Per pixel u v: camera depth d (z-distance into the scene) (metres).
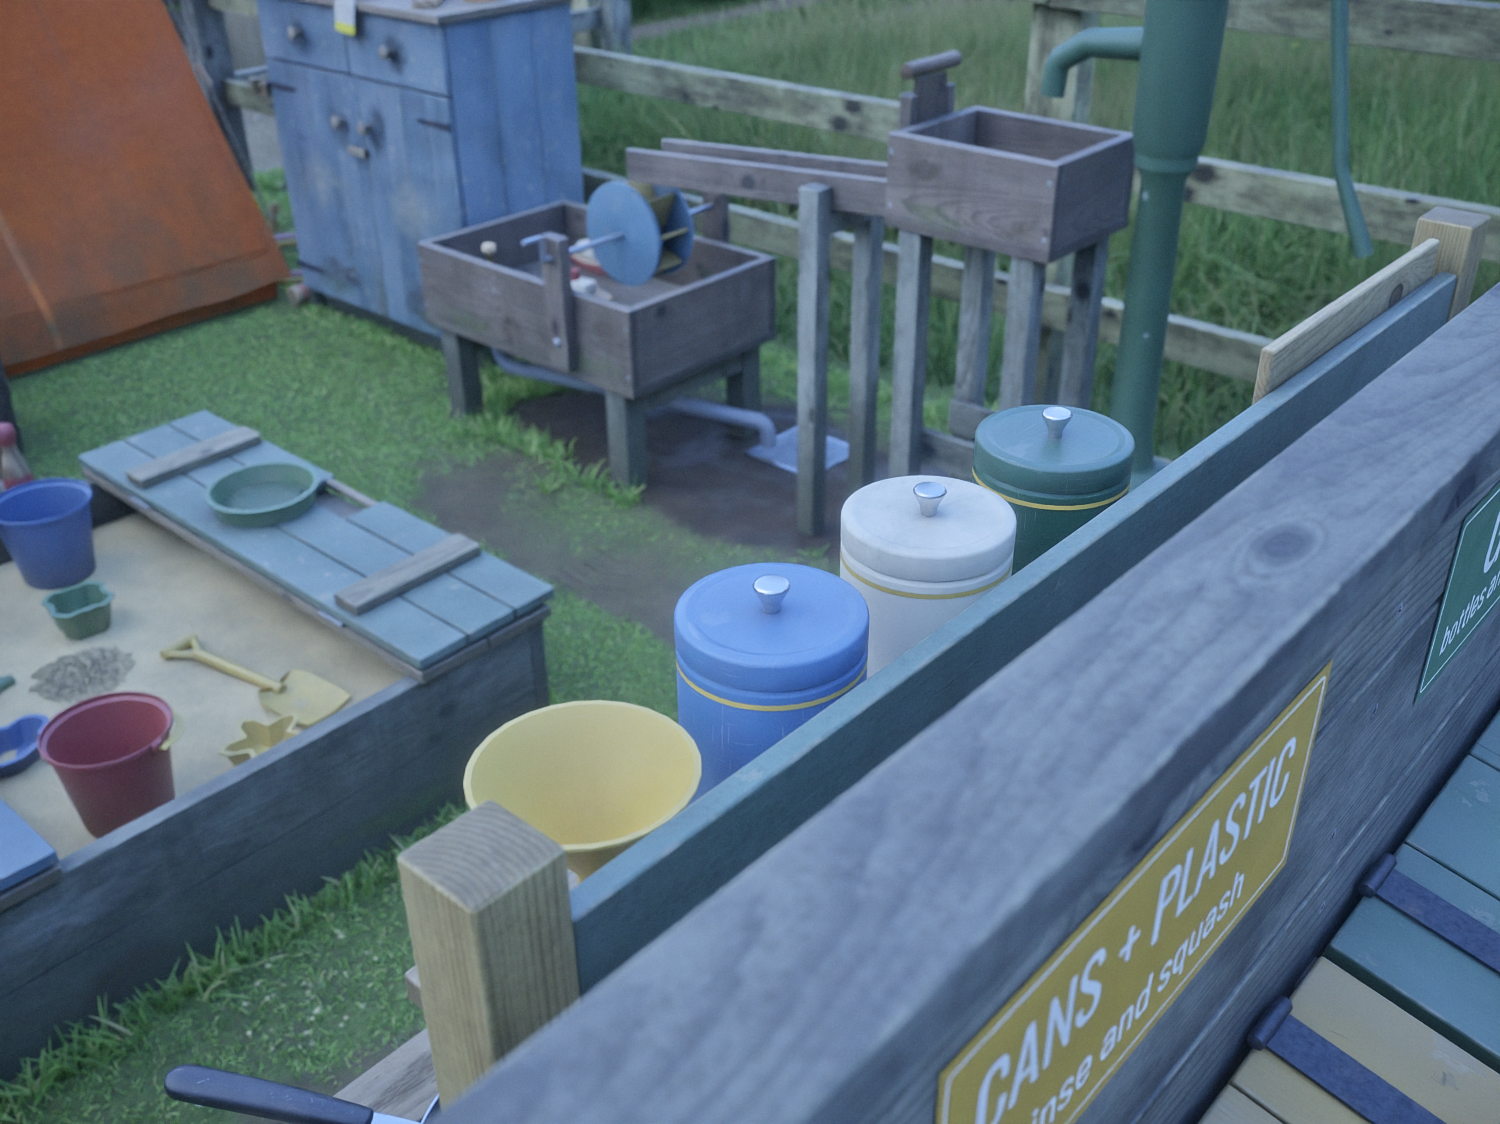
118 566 2.636
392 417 3.614
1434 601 0.774
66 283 3.917
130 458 2.723
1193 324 3.016
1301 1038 0.749
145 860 1.887
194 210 4.188
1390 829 0.877
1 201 3.849
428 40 3.434
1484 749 0.959
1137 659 0.448
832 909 0.355
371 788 2.153
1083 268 2.596
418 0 3.430
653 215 3.095
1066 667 0.445
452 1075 0.572
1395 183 4.342
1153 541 0.877
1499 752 0.959
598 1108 0.304
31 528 2.483
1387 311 1.119
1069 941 0.491
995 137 2.646
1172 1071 0.669
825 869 0.367
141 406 3.685
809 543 3.040
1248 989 0.726
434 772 2.244
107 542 2.718
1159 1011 0.608
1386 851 0.891
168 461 2.664
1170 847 0.543
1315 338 1.024
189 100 4.226
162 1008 1.946
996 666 0.766
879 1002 0.329
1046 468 0.857
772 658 0.683
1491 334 0.684
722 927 0.350
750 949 0.343
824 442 2.980
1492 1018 0.780
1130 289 2.416
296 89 3.889
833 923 0.351
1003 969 0.363
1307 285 3.789
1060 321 3.219
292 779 2.031
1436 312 1.181
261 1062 1.866
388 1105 1.107
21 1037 1.833
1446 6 2.462
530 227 3.621
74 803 1.955
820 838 0.377
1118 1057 0.584
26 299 3.844
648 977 0.336
